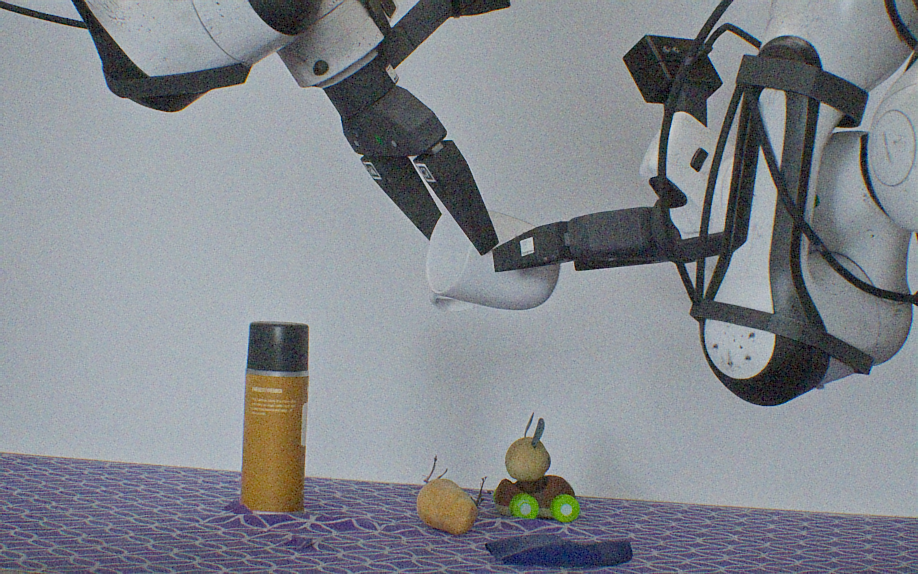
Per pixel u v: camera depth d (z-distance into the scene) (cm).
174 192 251.4
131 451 252.9
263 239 249.4
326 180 247.8
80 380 254.1
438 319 245.5
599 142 241.6
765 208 143.7
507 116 243.6
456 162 167.5
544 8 242.6
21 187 255.2
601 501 238.2
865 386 236.1
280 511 212.3
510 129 243.5
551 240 162.3
